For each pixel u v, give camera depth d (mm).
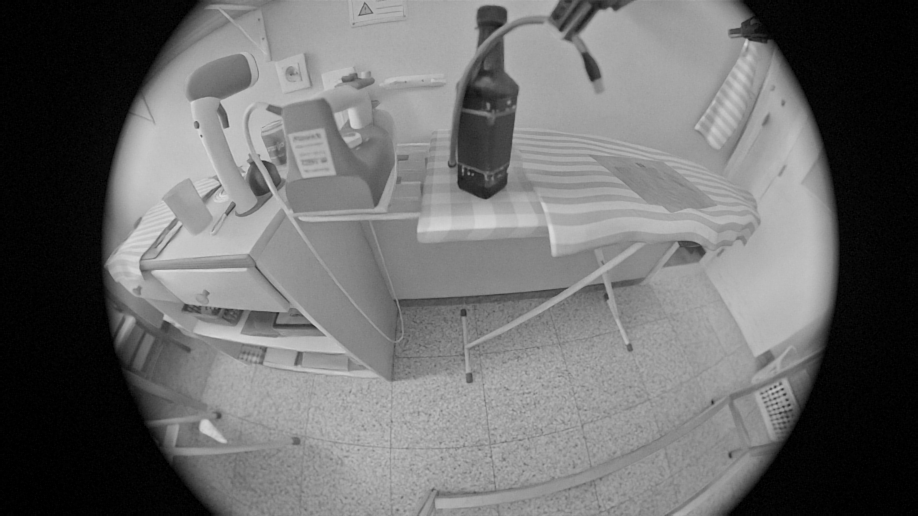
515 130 479
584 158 397
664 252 1036
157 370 570
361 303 675
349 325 571
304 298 380
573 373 902
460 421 769
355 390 822
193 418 408
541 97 483
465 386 873
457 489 579
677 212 282
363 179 206
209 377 687
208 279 258
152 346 613
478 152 232
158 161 352
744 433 432
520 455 671
